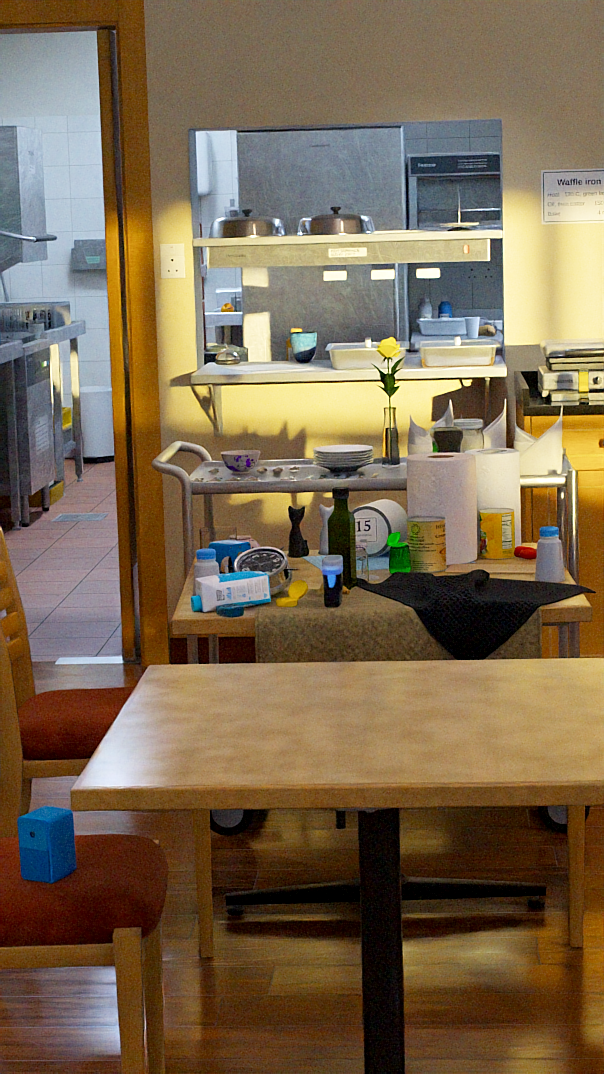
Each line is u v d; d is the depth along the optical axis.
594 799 2.835
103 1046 3.868
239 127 6.850
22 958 3.181
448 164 9.662
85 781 2.912
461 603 4.070
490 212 10.078
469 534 4.598
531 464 5.052
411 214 9.706
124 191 6.905
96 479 12.281
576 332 6.888
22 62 13.088
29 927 3.176
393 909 3.257
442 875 4.803
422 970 4.207
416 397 6.950
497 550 4.635
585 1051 3.781
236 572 4.164
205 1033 3.915
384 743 3.072
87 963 3.183
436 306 10.180
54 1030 3.951
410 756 2.995
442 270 10.153
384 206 9.285
